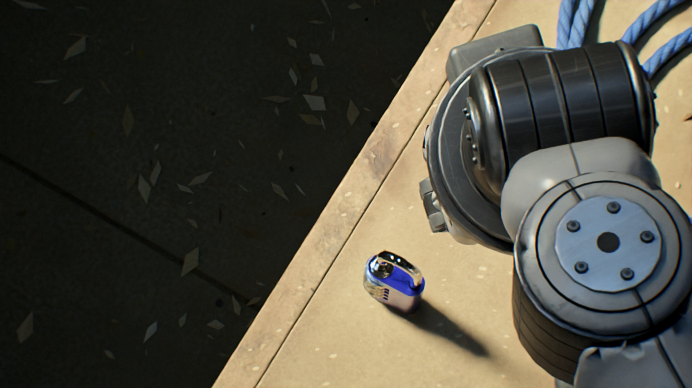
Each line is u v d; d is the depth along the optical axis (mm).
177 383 1781
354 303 929
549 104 499
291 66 1865
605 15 970
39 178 1831
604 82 500
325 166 1839
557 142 500
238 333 1794
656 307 465
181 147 1842
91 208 1832
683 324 469
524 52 588
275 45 1871
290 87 1860
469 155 543
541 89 500
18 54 1865
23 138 1842
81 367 1784
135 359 1787
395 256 851
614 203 473
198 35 1872
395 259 851
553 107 499
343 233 938
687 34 959
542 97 499
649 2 972
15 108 1850
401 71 1865
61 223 1820
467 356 922
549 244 472
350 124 1850
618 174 482
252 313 1799
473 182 584
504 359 922
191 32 1873
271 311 927
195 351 1789
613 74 501
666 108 957
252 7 1881
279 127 1848
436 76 960
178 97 1855
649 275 466
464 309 929
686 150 952
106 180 1832
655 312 465
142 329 1794
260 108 1853
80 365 1784
